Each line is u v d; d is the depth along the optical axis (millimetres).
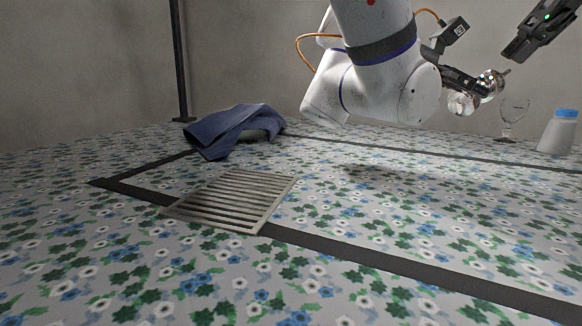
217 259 271
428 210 377
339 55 523
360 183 463
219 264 264
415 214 366
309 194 418
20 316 205
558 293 239
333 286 240
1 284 235
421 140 769
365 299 227
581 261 281
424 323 207
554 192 446
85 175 468
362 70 405
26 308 212
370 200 403
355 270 260
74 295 224
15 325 198
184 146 654
